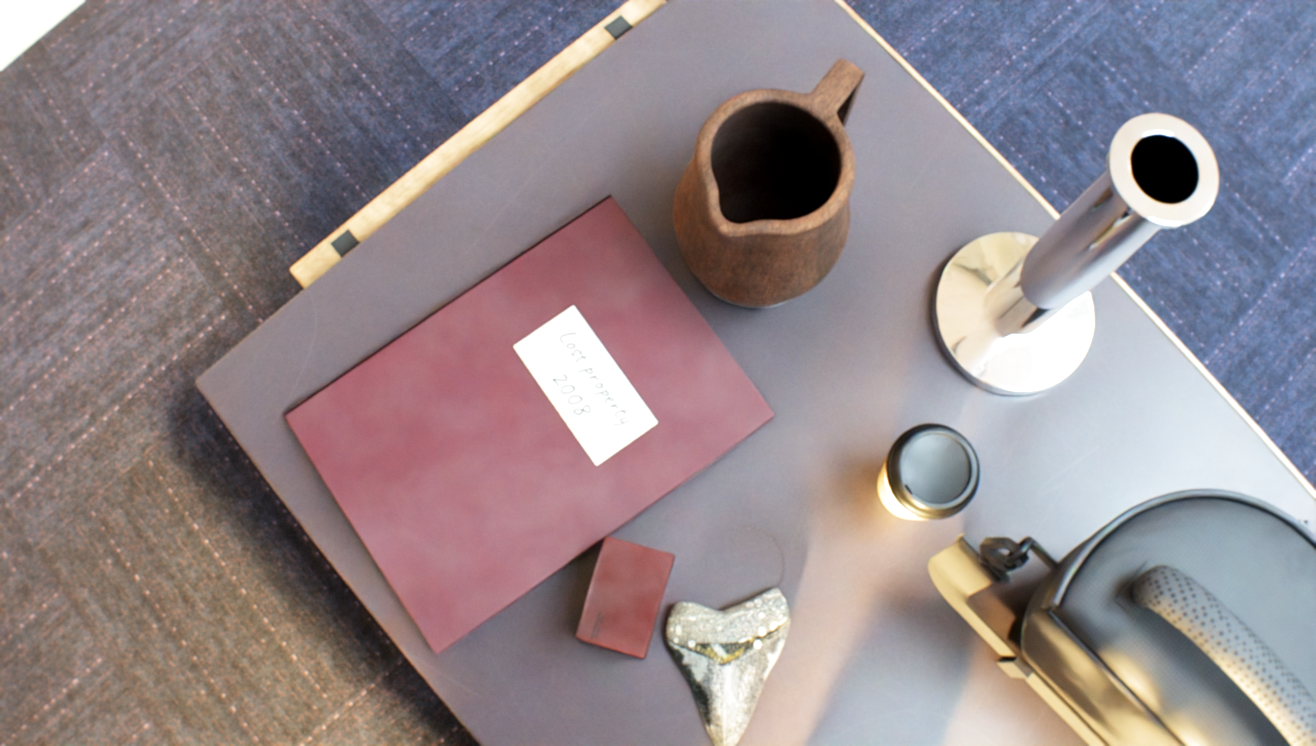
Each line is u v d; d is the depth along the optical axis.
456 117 1.946
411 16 1.999
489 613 0.839
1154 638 0.622
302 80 1.959
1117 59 2.021
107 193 1.889
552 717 0.837
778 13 1.009
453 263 0.935
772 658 0.847
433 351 0.894
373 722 1.664
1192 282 1.904
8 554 1.707
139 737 1.636
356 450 0.870
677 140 0.971
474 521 0.858
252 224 1.881
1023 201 0.966
